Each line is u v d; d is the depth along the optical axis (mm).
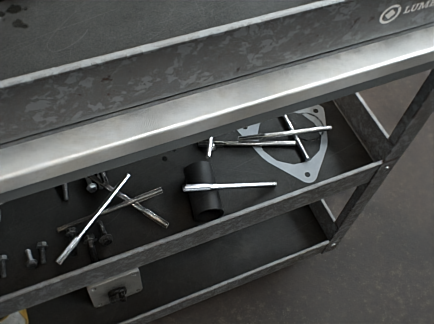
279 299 1275
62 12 522
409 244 1382
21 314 1015
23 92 397
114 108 457
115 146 455
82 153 446
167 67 441
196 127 482
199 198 826
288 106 582
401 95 1668
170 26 522
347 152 948
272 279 1302
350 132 973
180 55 435
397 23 531
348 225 1094
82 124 460
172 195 873
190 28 522
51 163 439
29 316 1082
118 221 840
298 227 1239
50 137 452
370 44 544
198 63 453
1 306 713
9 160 436
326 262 1337
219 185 834
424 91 765
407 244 1382
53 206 846
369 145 942
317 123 979
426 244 1386
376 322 1262
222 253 1189
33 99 407
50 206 846
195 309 1247
